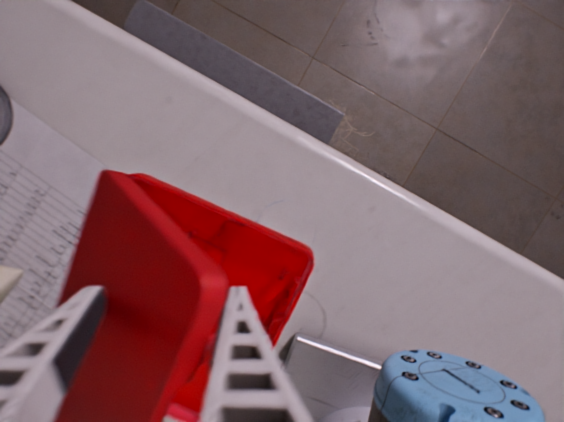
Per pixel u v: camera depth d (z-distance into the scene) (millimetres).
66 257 417
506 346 418
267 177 403
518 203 1241
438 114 1215
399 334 419
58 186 408
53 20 390
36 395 95
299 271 157
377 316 417
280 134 398
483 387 242
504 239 1256
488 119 1213
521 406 226
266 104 408
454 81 1203
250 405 87
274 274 159
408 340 420
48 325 111
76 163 405
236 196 406
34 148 404
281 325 159
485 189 1239
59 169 406
